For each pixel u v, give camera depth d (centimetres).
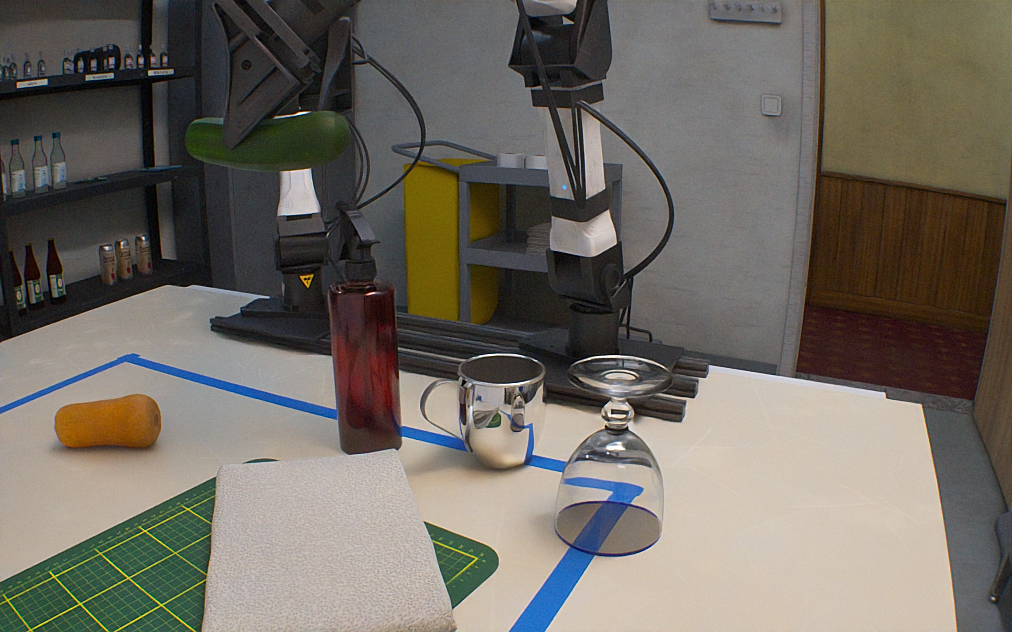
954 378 306.6
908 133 370.1
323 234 103.5
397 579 46.3
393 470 60.7
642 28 286.6
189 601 47.7
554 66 71.3
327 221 102.5
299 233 101.9
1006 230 236.3
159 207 305.3
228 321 106.0
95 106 260.9
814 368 322.5
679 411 79.2
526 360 72.0
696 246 304.7
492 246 316.5
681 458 71.4
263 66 52.3
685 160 296.0
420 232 302.8
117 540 54.1
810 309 418.2
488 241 312.5
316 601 43.5
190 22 276.7
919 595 47.2
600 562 55.0
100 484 63.1
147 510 59.1
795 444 73.5
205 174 295.0
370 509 54.9
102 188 233.3
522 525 60.3
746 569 53.1
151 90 281.6
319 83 72.3
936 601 46.1
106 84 261.4
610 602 50.1
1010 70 325.8
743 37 268.6
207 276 289.9
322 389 88.1
